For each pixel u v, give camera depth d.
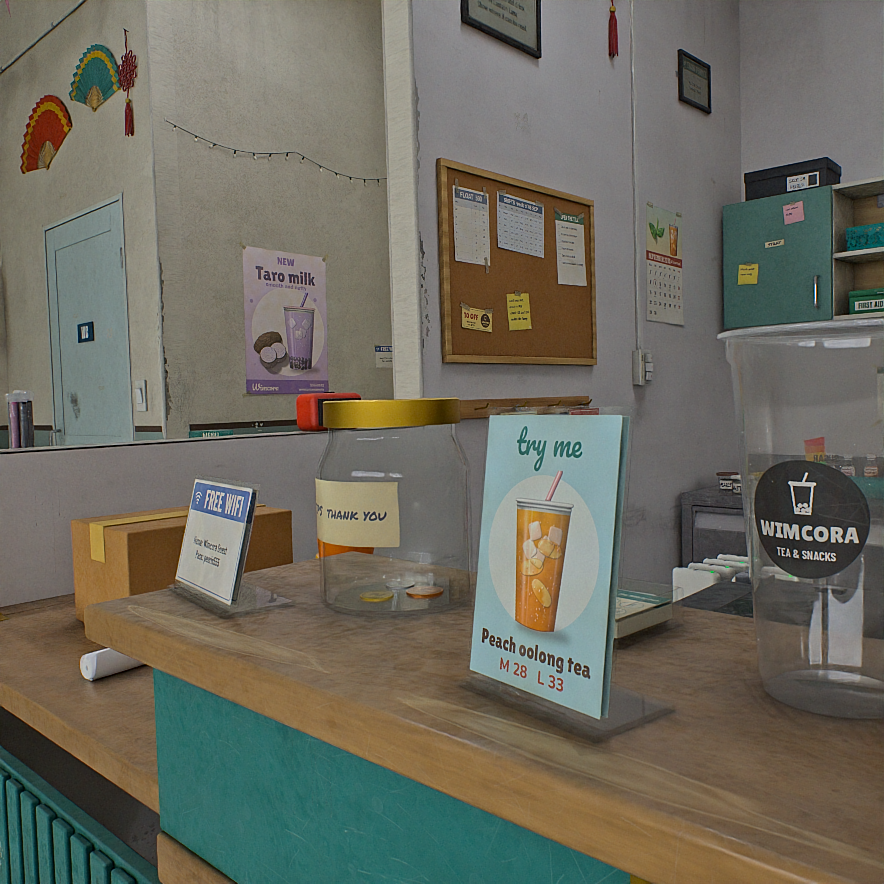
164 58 2.993
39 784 0.900
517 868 0.363
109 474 1.438
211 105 3.135
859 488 0.315
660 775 0.285
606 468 0.326
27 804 0.878
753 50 3.269
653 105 2.808
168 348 3.018
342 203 3.610
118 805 1.457
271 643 0.456
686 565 2.924
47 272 3.688
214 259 3.152
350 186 3.642
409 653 0.431
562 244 2.403
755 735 0.316
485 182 2.148
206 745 0.549
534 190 2.294
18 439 1.487
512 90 2.246
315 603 0.544
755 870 0.236
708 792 0.272
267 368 3.330
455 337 2.070
